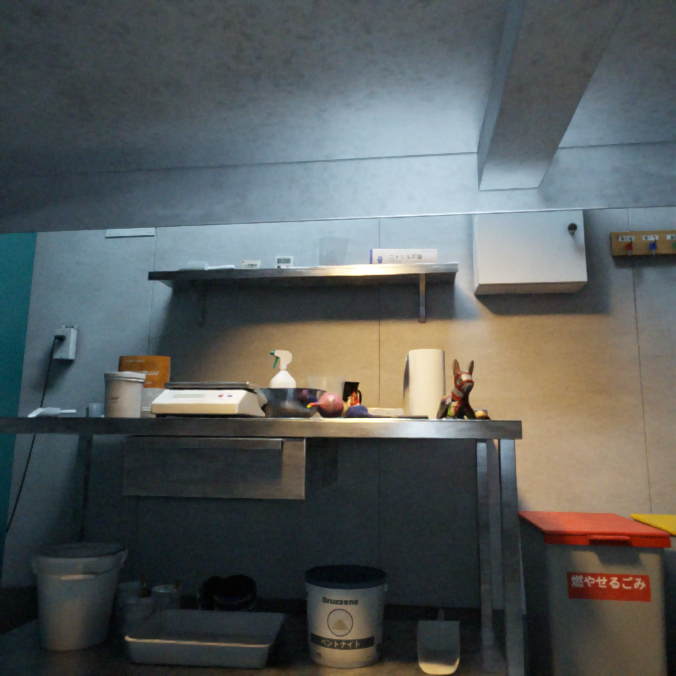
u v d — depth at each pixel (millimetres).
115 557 1749
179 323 2351
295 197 318
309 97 260
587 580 1523
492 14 208
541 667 1674
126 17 211
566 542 1535
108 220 331
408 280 2193
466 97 258
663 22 211
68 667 1544
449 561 2057
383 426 1439
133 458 1519
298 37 221
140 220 328
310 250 2327
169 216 326
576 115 271
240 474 1474
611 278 2147
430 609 2032
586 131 285
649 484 2013
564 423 2083
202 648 1556
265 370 2268
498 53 226
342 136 293
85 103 266
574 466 2054
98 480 2285
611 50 226
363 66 238
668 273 2122
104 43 225
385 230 2298
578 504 2031
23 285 2344
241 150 308
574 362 2114
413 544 2084
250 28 216
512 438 1392
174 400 1655
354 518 2127
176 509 2223
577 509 2029
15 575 2266
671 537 1580
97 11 208
